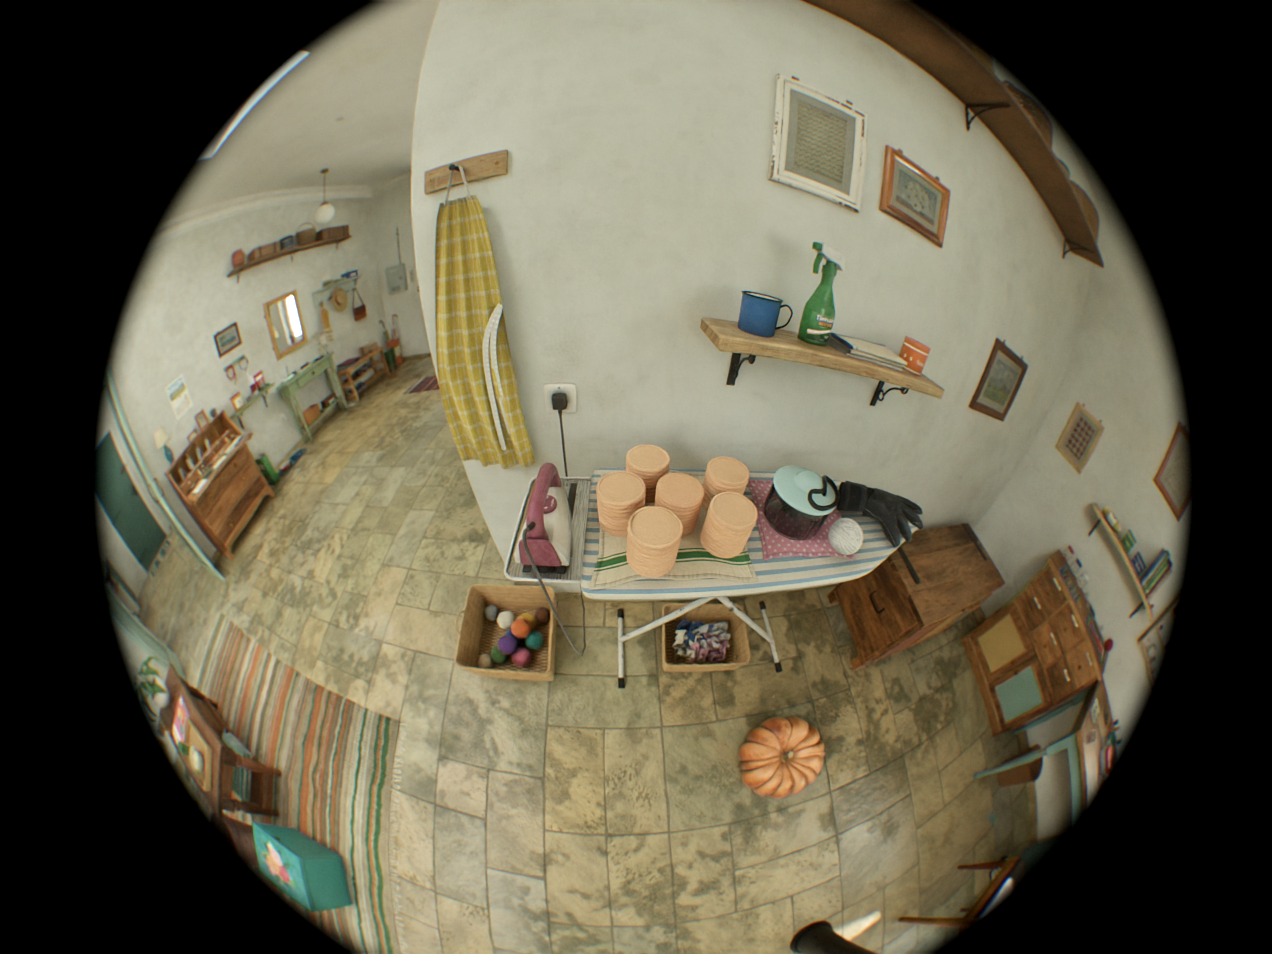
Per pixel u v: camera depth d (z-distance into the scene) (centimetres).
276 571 114.3
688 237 52.1
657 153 39.1
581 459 89.7
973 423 83.0
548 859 53.8
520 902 34.4
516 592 129.9
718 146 37.5
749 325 54.7
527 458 82.9
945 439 88.8
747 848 59.1
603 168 41.1
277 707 54.9
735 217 48.6
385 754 68.9
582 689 112.6
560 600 143.5
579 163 39.8
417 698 94.5
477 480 92.8
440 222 41.3
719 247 53.4
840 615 140.6
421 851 40.0
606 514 62.7
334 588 122.4
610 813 73.1
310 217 128.4
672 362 71.7
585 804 75.1
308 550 135.4
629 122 33.8
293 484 179.3
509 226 47.4
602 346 68.2
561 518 62.7
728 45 17.3
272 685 61.7
